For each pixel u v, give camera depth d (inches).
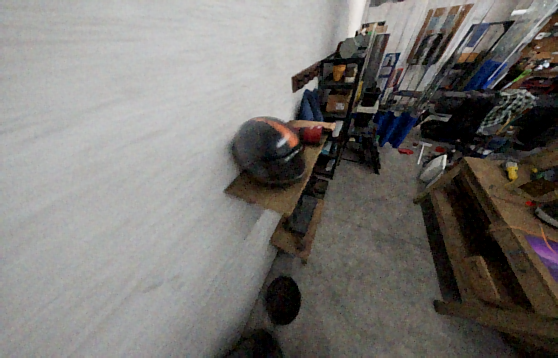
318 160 105.32
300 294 52.10
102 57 8.82
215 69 15.91
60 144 8.26
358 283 55.93
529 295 28.68
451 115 99.14
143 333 16.05
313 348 45.27
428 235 65.89
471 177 49.19
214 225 22.45
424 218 71.75
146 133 11.83
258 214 36.60
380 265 59.45
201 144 16.77
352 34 108.70
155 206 13.92
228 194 23.65
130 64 9.99
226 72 17.30
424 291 52.32
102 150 9.84
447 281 53.66
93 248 10.66
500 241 35.90
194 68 13.90
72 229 9.49
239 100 20.46
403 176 92.78
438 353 42.13
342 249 65.26
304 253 46.59
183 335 22.29
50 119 7.77
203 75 14.88
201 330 26.48
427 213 73.46
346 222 74.27
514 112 83.12
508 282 36.40
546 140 78.82
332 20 51.72
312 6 33.90
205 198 19.41
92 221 10.26
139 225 13.07
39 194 8.04
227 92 18.20
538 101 76.87
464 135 96.89
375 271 58.15
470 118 93.11
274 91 28.39
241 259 34.28
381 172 97.19
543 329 26.20
